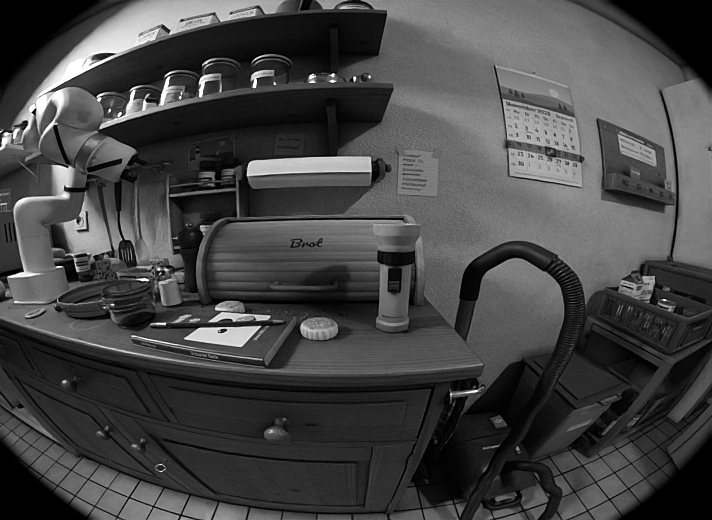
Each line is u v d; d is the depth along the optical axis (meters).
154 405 0.268
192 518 0.330
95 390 0.261
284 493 0.363
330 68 0.529
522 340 0.772
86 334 0.233
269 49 0.456
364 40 0.438
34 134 0.211
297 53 0.493
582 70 0.496
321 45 0.459
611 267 0.709
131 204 0.614
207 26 0.308
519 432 0.366
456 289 0.709
